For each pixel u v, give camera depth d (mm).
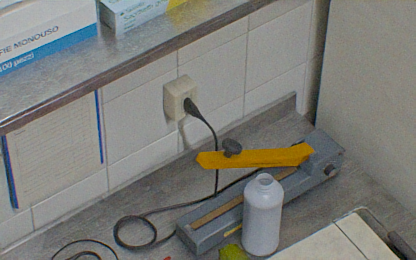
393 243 2498
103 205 2534
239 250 2470
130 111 2433
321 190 2623
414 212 2624
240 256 2459
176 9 1964
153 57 1911
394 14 2354
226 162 2355
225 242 2511
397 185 2633
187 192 2612
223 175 2651
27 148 2268
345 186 2633
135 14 1910
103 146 2447
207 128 2661
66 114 2281
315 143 2603
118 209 2573
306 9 2620
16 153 2256
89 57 1874
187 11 1961
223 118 2678
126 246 2485
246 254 2466
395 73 2443
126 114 2430
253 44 2570
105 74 1859
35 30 1820
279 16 2571
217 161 2335
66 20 1848
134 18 1915
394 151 2580
